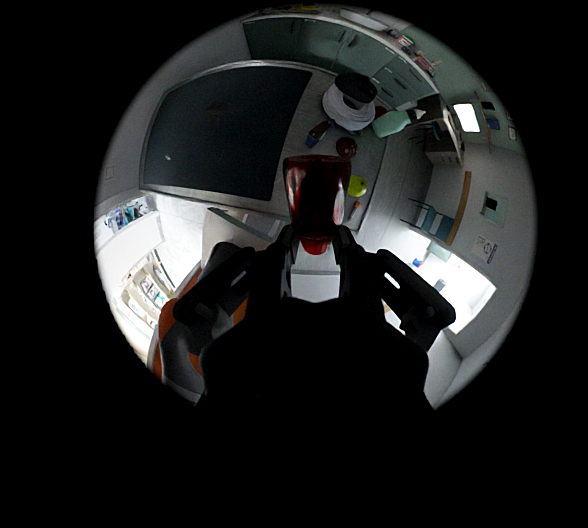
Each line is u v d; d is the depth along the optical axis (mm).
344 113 200
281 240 74
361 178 277
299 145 263
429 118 514
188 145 155
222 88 103
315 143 257
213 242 377
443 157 901
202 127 151
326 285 1385
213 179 232
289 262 66
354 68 343
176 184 185
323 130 198
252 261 53
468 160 524
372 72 324
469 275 1004
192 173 199
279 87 164
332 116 221
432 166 1293
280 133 234
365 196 368
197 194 234
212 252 337
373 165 328
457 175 814
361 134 267
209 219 338
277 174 283
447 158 843
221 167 227
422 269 2449
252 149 234
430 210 1112
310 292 1207
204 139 172
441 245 1098
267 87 155
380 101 225
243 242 412
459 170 755
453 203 947
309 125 244
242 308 637
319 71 151
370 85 130
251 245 425
